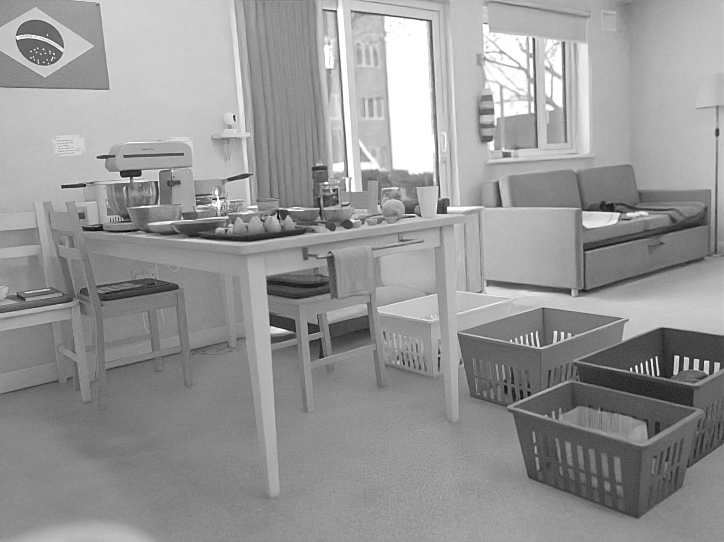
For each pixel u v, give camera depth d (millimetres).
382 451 2225
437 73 4913
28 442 2516
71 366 3342
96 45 3313
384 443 2289
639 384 2018
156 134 3540
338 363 3289
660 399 1976
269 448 1930
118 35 3380
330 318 3405
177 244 2081
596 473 1962
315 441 2345
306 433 2424
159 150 2674
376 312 2823
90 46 3295
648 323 3664
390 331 3118
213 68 3717
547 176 5131
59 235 3019
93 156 3345
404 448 2237
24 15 3102
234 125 3824
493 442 2238
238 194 3872
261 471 2134
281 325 3668
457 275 4371
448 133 5018
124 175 2634
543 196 5045
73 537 437
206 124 3715
